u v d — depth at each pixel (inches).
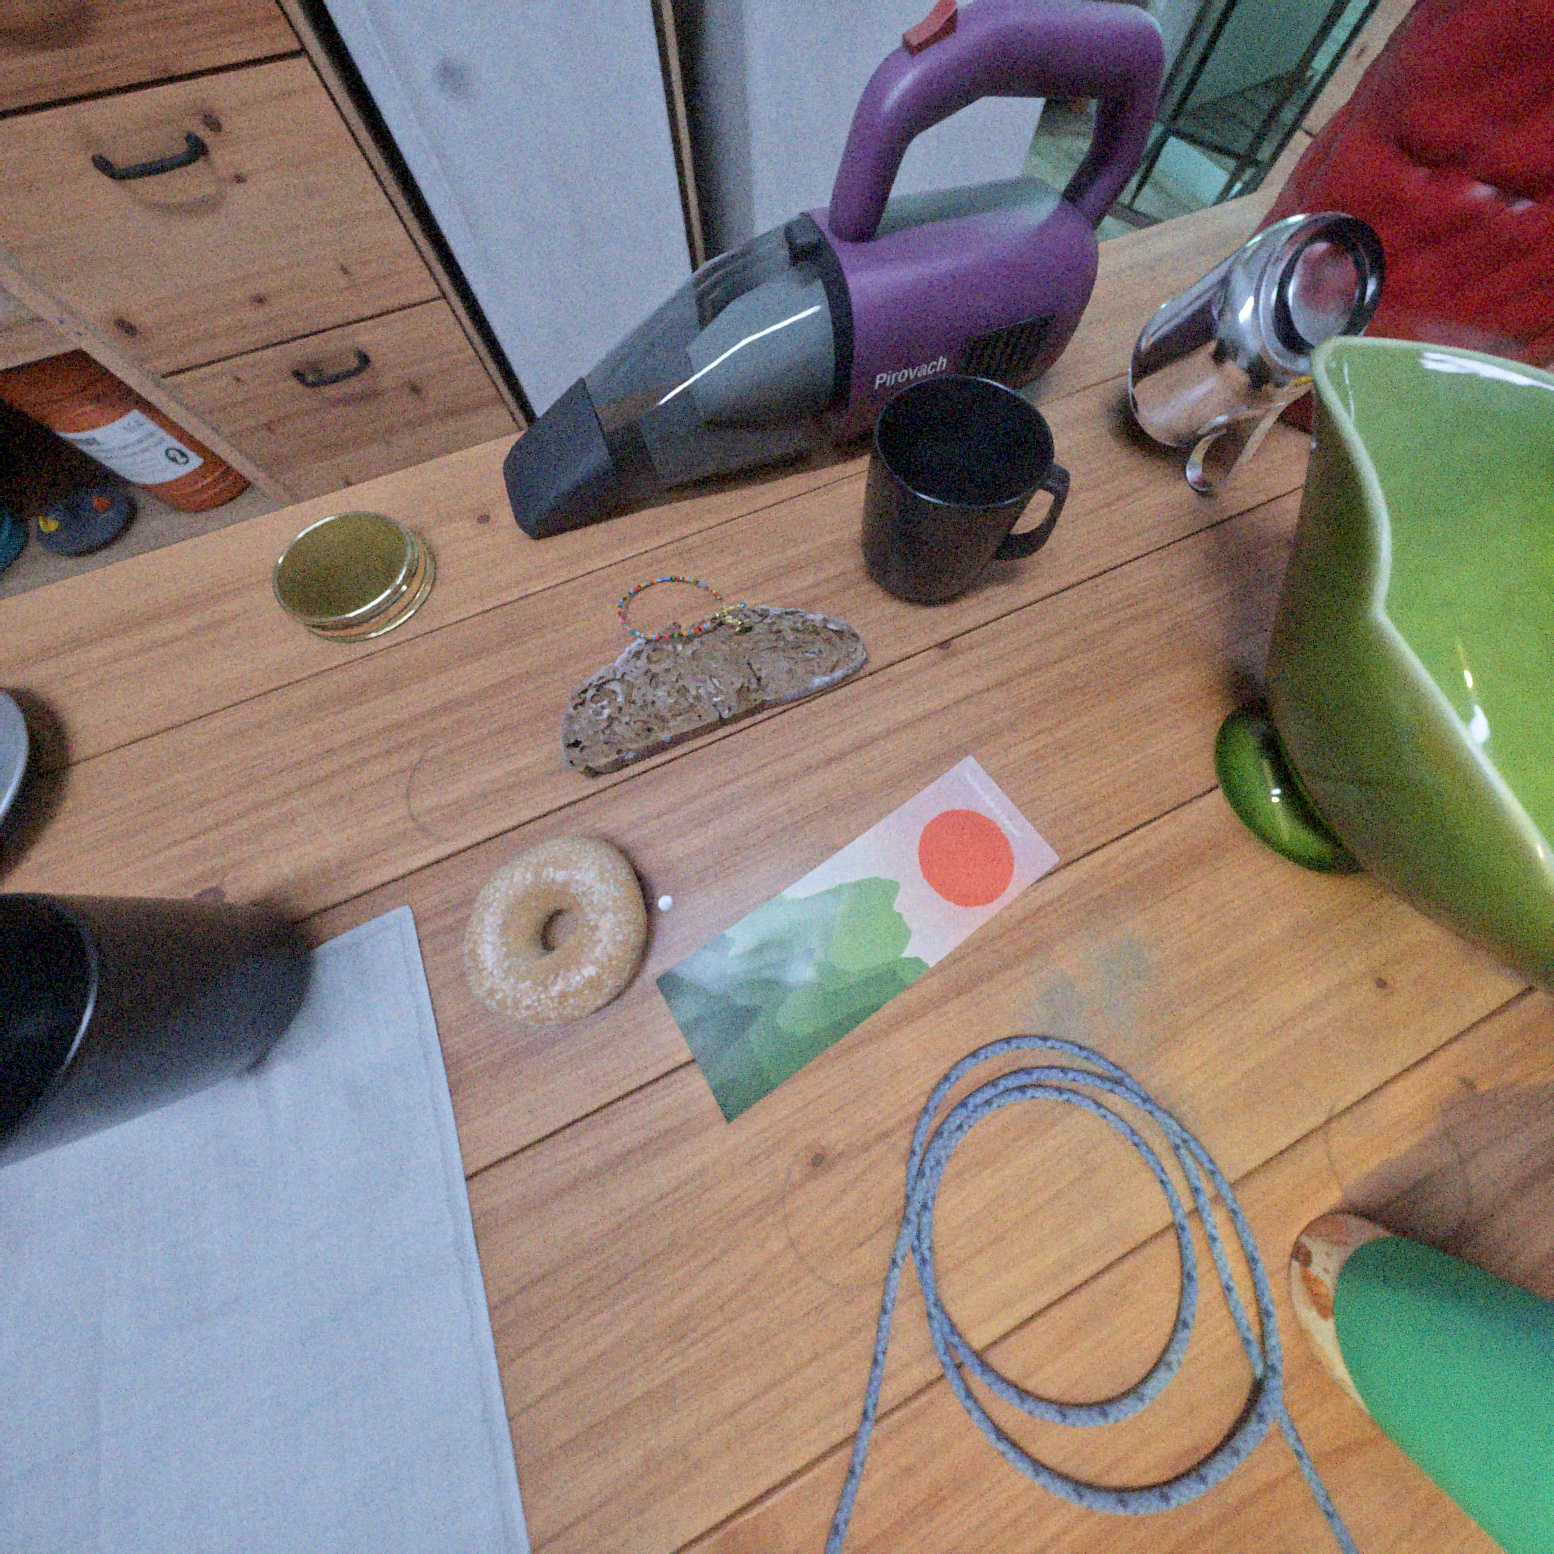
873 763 10.40
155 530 44.71
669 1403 7.22
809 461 13.16
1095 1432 7.09
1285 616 8.20
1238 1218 7.72
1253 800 9.71
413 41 27.93
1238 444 13.25
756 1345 7.42
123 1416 7.17
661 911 9.46
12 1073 7.07
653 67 32.38
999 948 9.20
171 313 32.07
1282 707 8.37
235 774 10.42
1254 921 9.32
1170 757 10.39
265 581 12.02
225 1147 8.25
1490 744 8.71
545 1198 8.02
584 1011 8.24
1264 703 10.48
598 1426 7.15
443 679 11.11
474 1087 8.53
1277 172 45.41
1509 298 9.80
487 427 45.95
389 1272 7.69
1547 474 7.66
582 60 30.95
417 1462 7.01
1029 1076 8.35
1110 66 8.68
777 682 10.41
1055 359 12.59
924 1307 7.55
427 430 44.08
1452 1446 5.56
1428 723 6.36
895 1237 7.83
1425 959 9.09
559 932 9.35
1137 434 13.40
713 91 39.06
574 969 8.21
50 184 26.47
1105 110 9.66
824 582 11.90
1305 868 9.63
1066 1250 7.76
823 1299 7.59
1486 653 8.69
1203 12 46.11
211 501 44.69
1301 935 9.24
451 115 30.65
